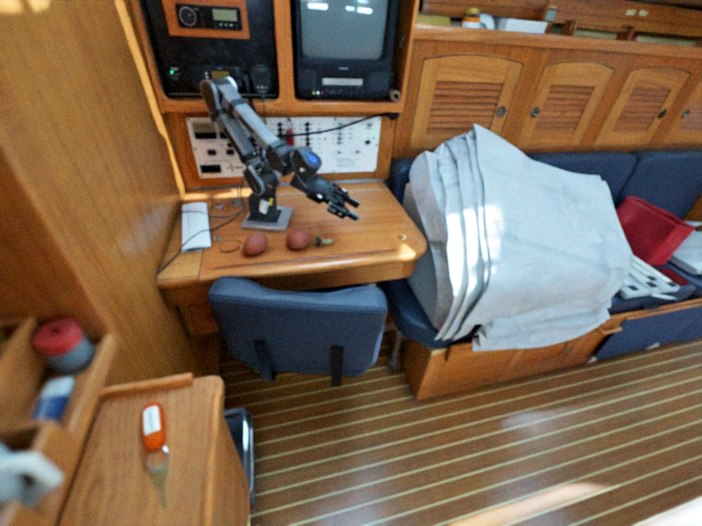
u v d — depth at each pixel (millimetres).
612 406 1483
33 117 446
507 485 1202
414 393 1454
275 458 1227
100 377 359
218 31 970
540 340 1219
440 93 1268
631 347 1643
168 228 985
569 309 1105
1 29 403
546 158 1475
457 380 1429
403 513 1115
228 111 925
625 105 1521
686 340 1835
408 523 1094
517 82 1317
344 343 891
